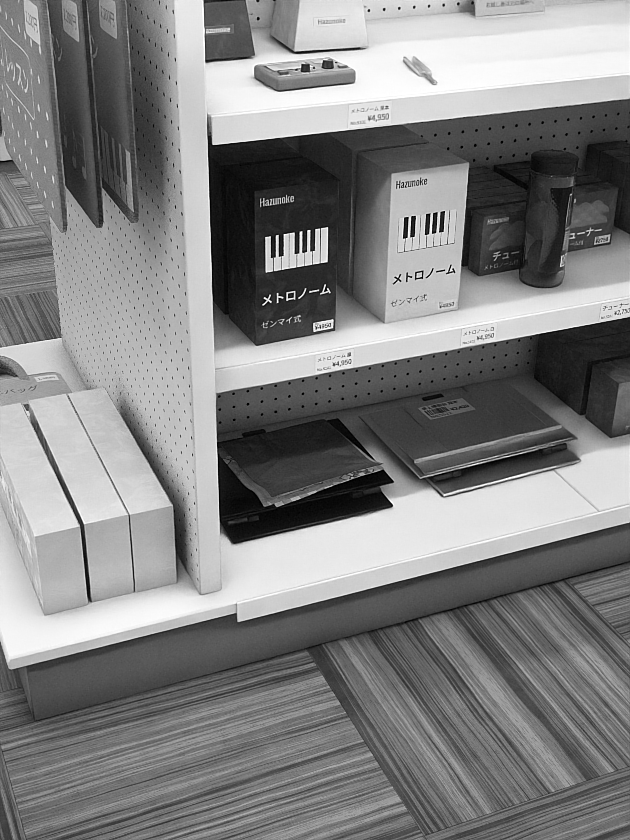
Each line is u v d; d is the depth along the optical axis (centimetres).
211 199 166.1
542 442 199.2
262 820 150.7
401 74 152.3
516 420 206.1
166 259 150.3
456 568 183.4
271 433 200.4
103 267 185.6
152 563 166.0
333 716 166.7
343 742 162.5
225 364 157.1
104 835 148.4
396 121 144.6
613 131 207.6
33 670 160.9
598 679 173.9
